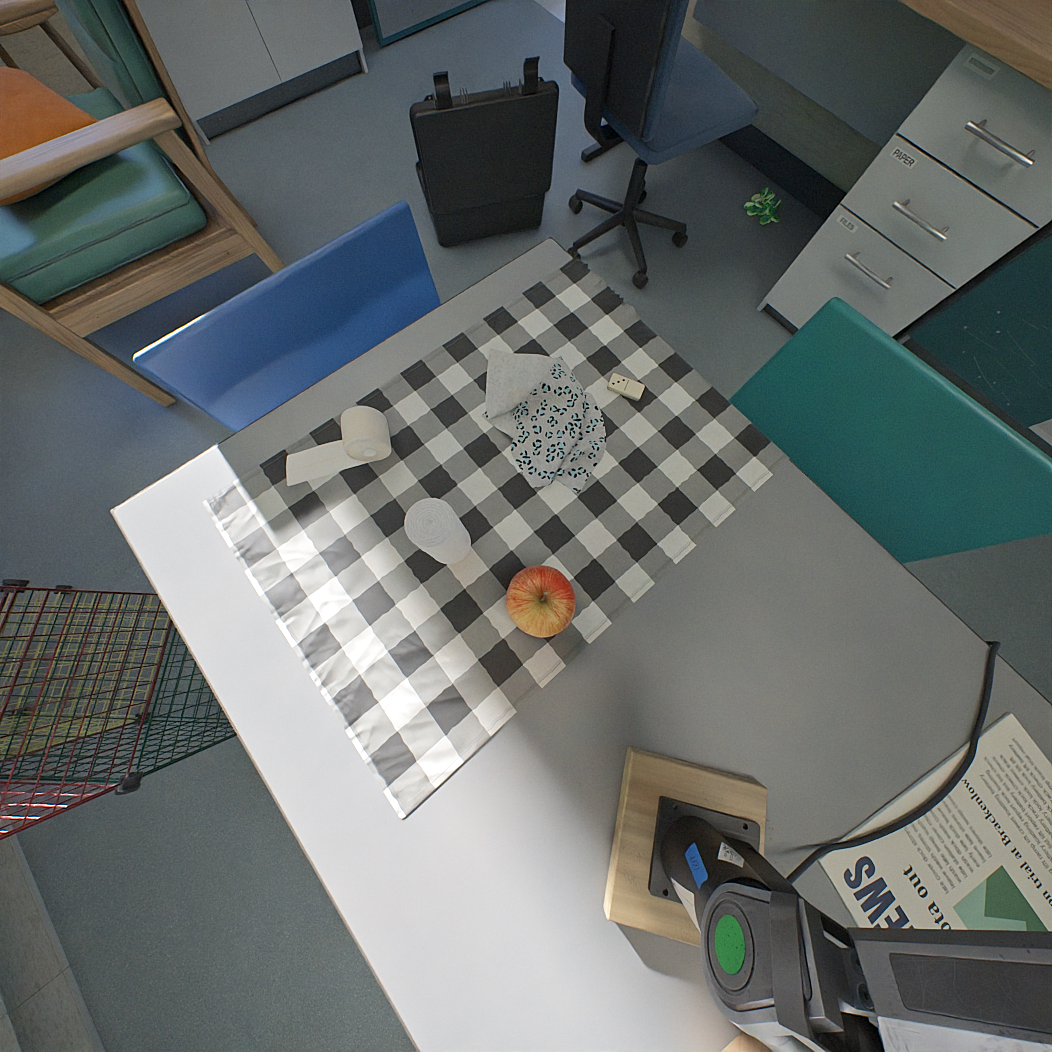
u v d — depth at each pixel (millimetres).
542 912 328
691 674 384
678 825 324
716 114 1031
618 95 943
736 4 1309
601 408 464
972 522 466
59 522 1137
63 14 820
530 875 335
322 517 417
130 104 788
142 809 947
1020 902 336
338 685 371
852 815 354
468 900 329
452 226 1396
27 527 1130
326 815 342
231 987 860
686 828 316
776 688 383
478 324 493
